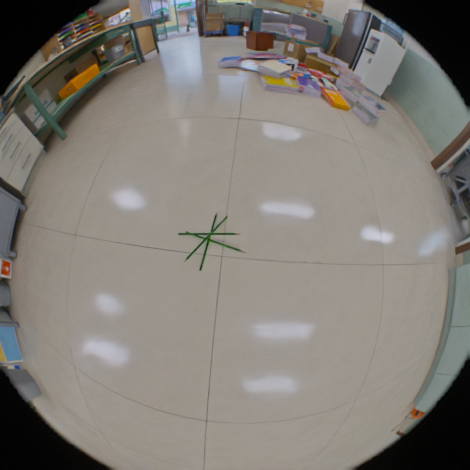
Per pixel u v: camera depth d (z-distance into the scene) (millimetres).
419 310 375
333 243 471
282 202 507
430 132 550
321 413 286
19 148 310
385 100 992
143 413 284
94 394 275
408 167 613
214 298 428
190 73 815
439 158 545
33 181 584
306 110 668
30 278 398
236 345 390
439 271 419
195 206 501
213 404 324
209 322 409
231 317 413
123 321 397
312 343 386
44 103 377
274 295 430
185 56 1017
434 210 534
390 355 333
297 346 386
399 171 589
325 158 568
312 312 414
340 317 405
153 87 765
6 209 300
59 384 230
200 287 435
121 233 475
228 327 405
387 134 693
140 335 388
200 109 647
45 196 533
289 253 463
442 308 343
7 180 281
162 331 396
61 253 448
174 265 451
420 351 293
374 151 612
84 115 749
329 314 410
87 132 658
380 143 643
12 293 338
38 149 517
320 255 461
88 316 390
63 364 295
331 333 392
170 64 936
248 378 358
